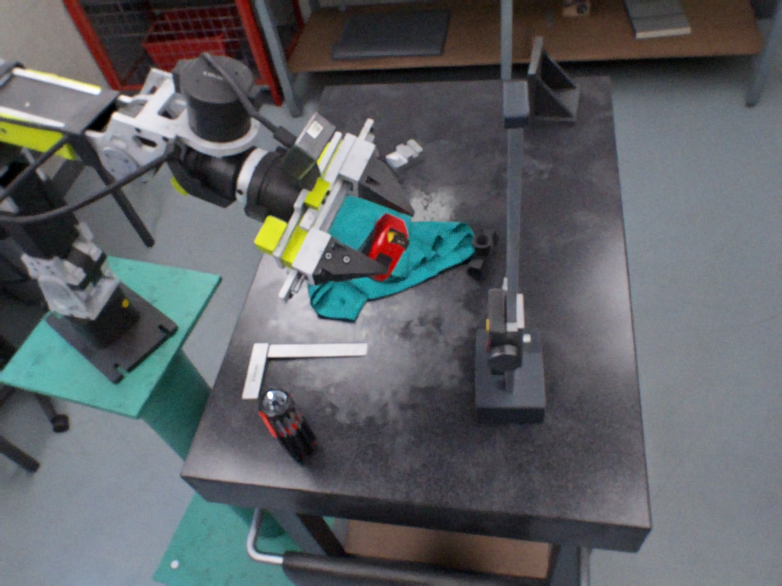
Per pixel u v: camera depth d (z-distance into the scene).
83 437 1.953
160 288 1.032
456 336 0.901
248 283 2.257
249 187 0.583
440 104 1.254
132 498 1.799
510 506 0.740
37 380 0.949
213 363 2.057
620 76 2.691
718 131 2.388
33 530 1.782
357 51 2.703
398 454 0.801
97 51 2.856
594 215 1.007
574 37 2.578
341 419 0.845
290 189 0.579
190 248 2.418
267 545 1.644
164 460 1.860
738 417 1.682
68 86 0.623
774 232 2.049
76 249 0.852
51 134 0.592
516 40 2.628
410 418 0.831
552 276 0.943
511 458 0.776
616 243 0.964
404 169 1.142
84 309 0.885
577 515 0.722
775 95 2.468
